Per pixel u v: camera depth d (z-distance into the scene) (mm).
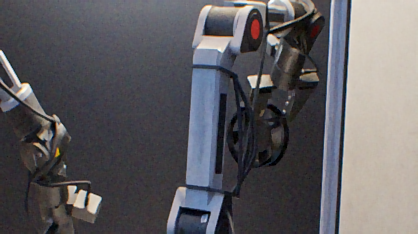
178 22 1839
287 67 1615
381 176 2058
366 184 2064
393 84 2024
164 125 1875
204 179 1328
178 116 1868
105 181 1908
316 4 1801
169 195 1896
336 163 1247
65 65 1881
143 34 1851
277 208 1872
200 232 1324
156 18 1843
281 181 1863
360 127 2045
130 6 1846
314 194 1858
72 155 1908
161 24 1844
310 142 1843
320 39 1810
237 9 1345
